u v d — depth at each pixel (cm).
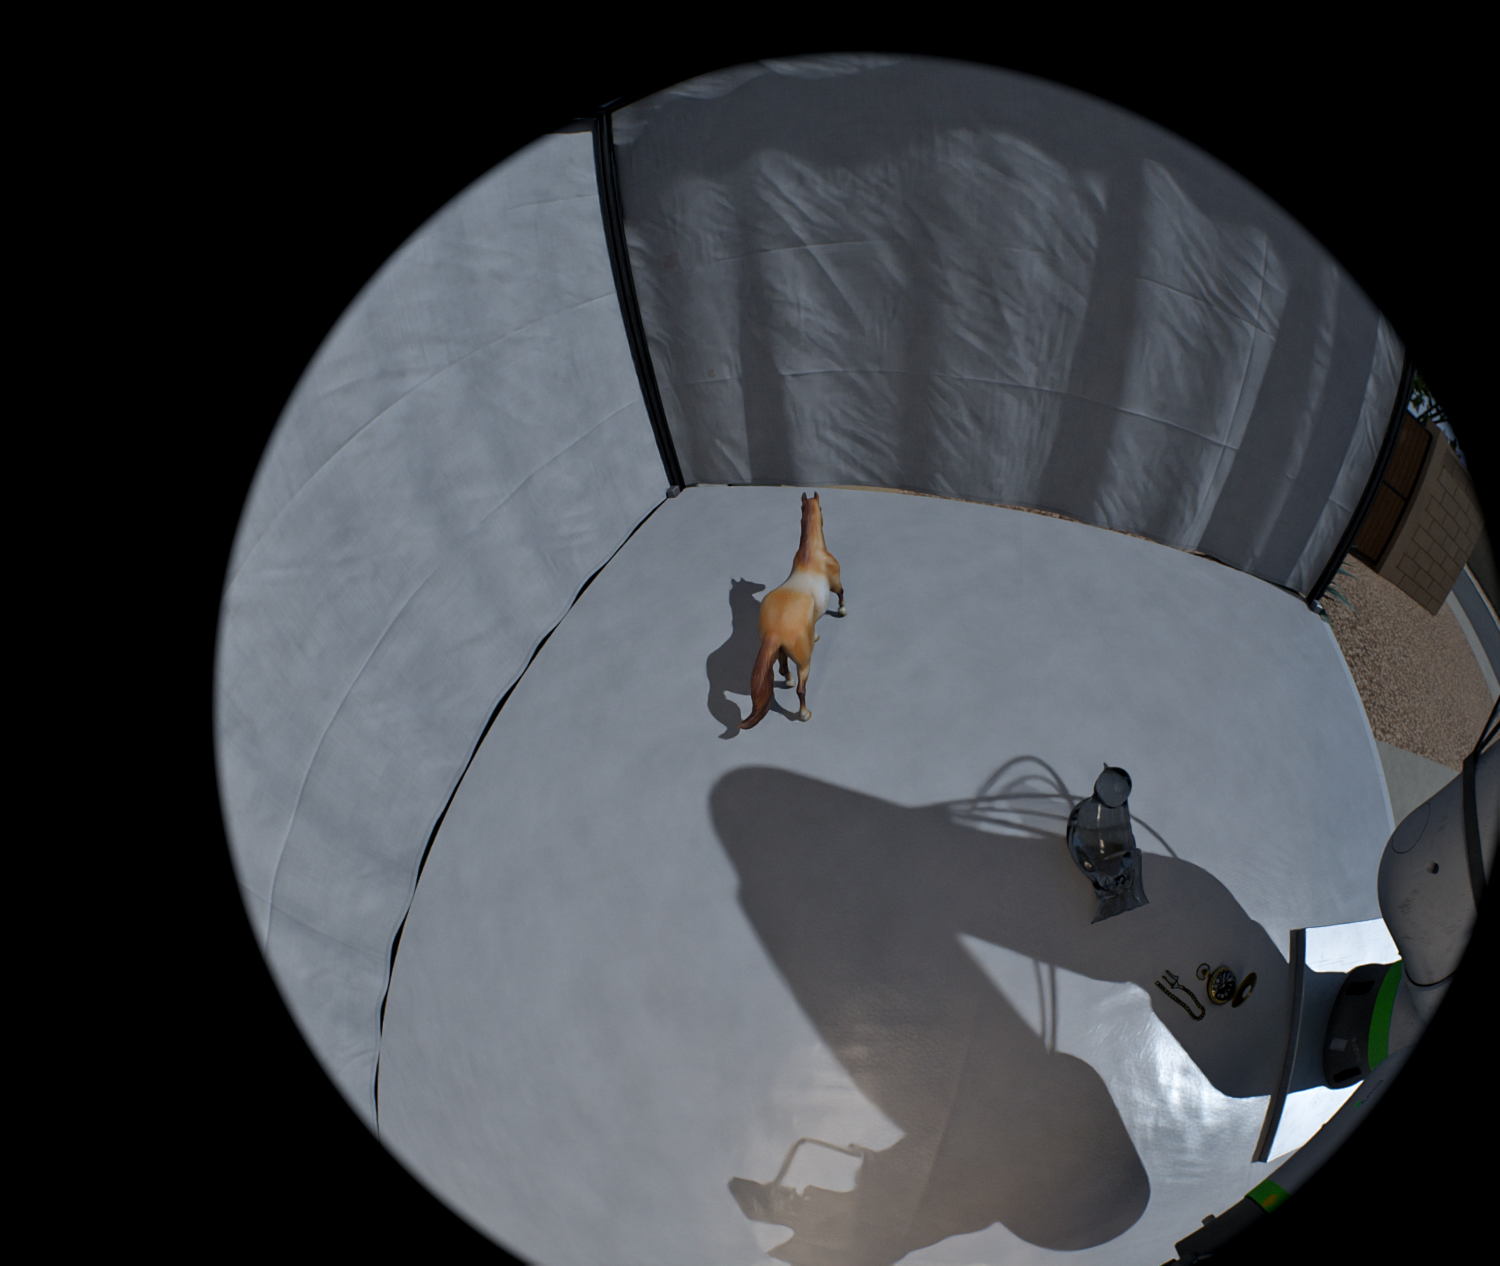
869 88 14.4
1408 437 108.4
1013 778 41.5
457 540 37.3
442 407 27.4
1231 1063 22.0
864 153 25.6
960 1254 15.5
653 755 44.7
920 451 65.1
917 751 43.7
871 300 46.2
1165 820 37.5
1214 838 35.6
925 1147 23.1
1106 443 53.8
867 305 47.0
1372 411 24.0
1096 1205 16.6
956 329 46.9
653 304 48.5
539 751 45.5
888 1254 16.1
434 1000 26.4
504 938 32.4
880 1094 26.2
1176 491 55.2
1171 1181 15.9
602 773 43.6
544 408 43.0
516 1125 20.2
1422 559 170.3
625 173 25.1
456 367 26.1
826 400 61.0
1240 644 50.1
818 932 34.4
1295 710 43.2
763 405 63.4
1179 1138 18.9
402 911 31.3
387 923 28.7
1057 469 61.1
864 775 42.6
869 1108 25.5
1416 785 107.9
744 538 66.1
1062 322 41.8
